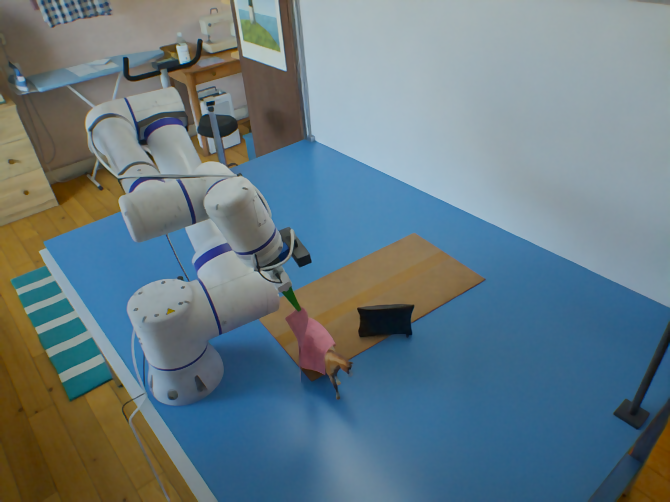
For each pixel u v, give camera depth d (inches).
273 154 98.24
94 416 92.38
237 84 194.35
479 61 65.46
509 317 60.04
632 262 61.06
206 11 174.94
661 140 52.83
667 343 42.40
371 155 90.52
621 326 57.95
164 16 166.76
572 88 57.68
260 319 61.81
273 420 50.50
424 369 54.56
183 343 49.25
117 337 60.92
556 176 63.99
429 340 57.83
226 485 45.38
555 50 57.32
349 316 61.39
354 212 80.15
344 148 95.82
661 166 53.91
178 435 49.72
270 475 45.90
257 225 39.24
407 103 78.37
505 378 53.04
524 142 65.45
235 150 178.58
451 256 69.90
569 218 65.12
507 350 56.04
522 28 59.19
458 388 52.36
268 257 41.19
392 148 85.44
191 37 175.39
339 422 49.91
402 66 75.94
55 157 163.46
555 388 51.71
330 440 48.39
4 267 130.48
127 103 56.62
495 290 63.92
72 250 76.00
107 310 64.88
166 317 46.90
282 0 96.06
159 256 73.59
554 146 62.45
